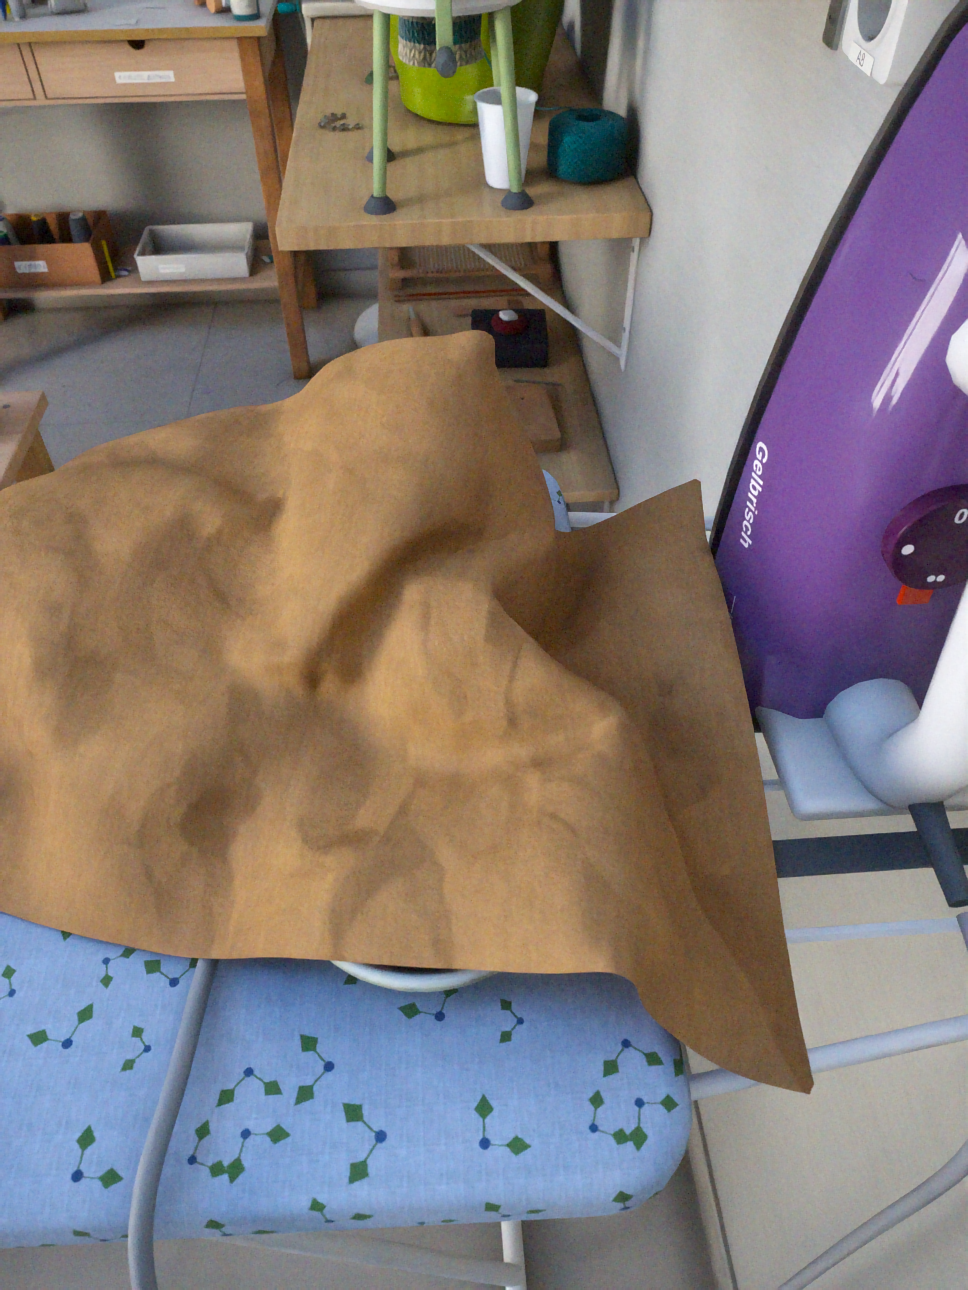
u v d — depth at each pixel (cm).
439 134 122.6
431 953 28.9
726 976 31.9
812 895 69.6
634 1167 28.1
